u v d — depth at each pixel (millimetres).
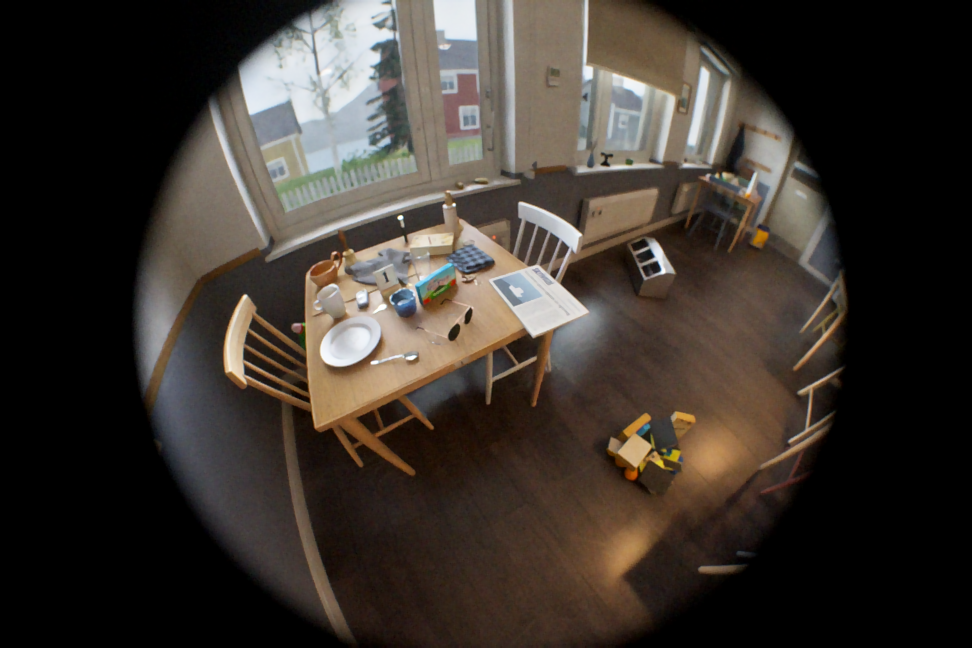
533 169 1455
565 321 704
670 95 1643
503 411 1294
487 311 759
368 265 915
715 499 833
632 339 1600
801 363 1177
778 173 2220
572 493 981
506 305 775
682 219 3168
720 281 2062
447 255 1000
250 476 673
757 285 2022
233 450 654
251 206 829
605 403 1290
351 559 760
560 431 1199
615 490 966
